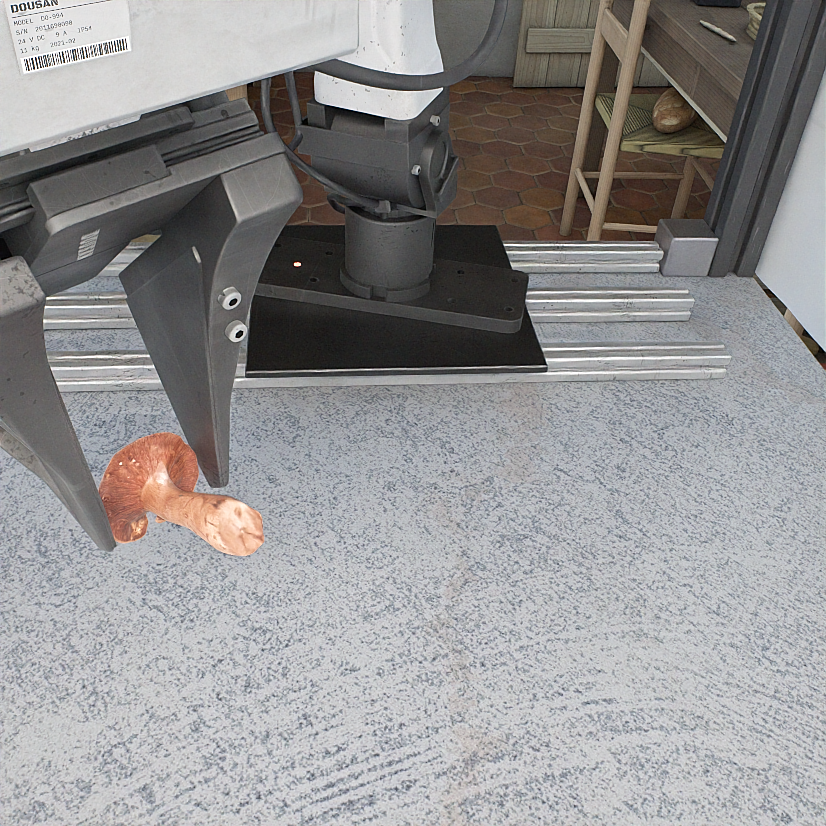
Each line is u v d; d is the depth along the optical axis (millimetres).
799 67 602
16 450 254
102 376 546
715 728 386
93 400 544
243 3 145
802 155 639
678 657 415
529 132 3340
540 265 689
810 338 2282
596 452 529
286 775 360
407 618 426
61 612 418
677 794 361
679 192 2631
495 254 662
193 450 285
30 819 339
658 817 353
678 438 543
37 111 131
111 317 602
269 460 509
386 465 511
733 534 481
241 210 196
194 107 201
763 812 356
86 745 365
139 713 378
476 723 383
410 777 362
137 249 658
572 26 3593
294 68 161
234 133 204
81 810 343
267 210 200
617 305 633
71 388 546
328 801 352
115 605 423
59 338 594
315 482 497
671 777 367
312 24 157
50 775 354
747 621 434
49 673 391
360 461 512
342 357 548
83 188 177
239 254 216
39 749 363
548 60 3674
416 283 586
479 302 588
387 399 559
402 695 392
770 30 598
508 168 3091
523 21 3544
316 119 497
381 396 561
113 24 131
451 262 629
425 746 373
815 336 639
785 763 374
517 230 2698
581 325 638
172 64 142
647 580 452
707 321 652
